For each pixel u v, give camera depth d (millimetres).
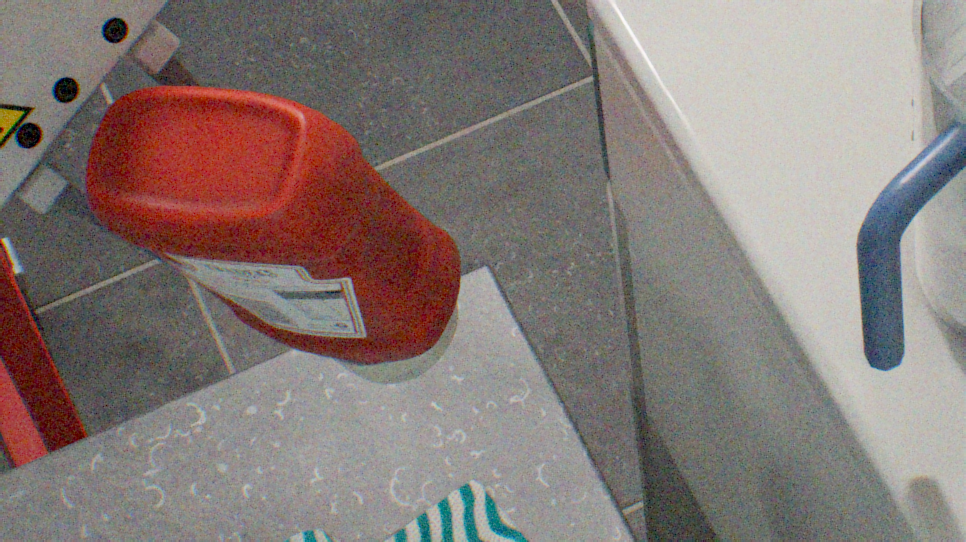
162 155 791
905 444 776
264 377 1084
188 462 1062
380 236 831
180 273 2202
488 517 1041
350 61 2327
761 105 850
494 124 2281
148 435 1070
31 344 1510
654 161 889
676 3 876
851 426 784
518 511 1044
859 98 850
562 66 2315
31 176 813
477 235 2214
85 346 2163
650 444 1121
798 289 808
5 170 797
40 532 1045
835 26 868
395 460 1059
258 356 2152
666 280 950
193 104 795
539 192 2237
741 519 998
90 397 2135
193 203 781
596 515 1041
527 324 2161
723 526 1039
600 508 1043
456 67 2319
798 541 917
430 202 2235
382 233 832
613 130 932
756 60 861
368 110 2295
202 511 1048
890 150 838
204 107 794
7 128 794
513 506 1045
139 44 822
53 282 2201
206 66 2329
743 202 828
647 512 1201
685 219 880
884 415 782
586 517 1041
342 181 788
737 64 860
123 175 792
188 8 2368
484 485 1051
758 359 862
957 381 787
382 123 2286
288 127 782
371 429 1068
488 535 1036
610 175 969
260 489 1053
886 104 848
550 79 2307
